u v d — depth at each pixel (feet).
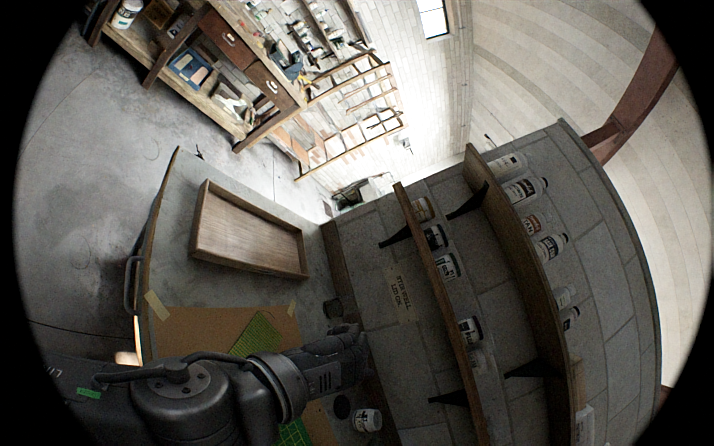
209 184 1.147
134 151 2.122
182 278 0.805
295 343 1.409
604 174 1.487
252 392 0.262
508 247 1.733
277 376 0.342
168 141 3.003
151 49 1.742
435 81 7.131
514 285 1.767
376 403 1.769
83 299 0.763
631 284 0.974
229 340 0.908
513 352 1.514
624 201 2.263
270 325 1.262
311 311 1.823
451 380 1.661
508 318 1.676
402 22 4.608
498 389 1.409
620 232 1.243
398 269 2.324
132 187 2.045
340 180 11.897
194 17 1.697
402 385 1.826
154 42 1.659
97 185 1.326
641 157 1.417
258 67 3.373
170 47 1.920
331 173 11.095
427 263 1.769
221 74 4.308
